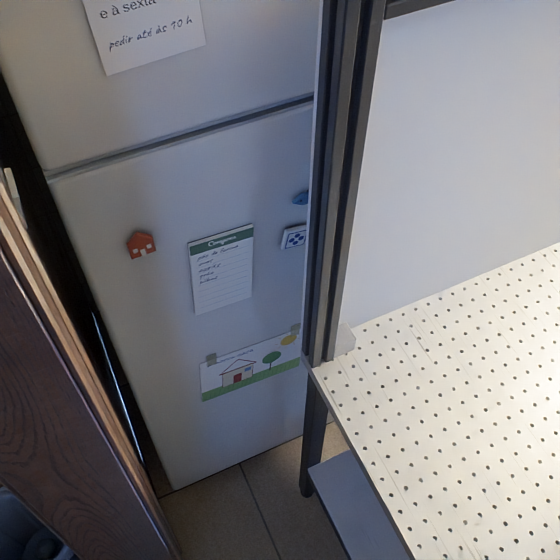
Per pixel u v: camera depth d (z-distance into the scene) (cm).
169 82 68.2
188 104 71.5
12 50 58.4
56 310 66.1
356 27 56.0
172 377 115.6
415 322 111.0
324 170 70.8
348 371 105.6
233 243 92.5
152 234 84.9
